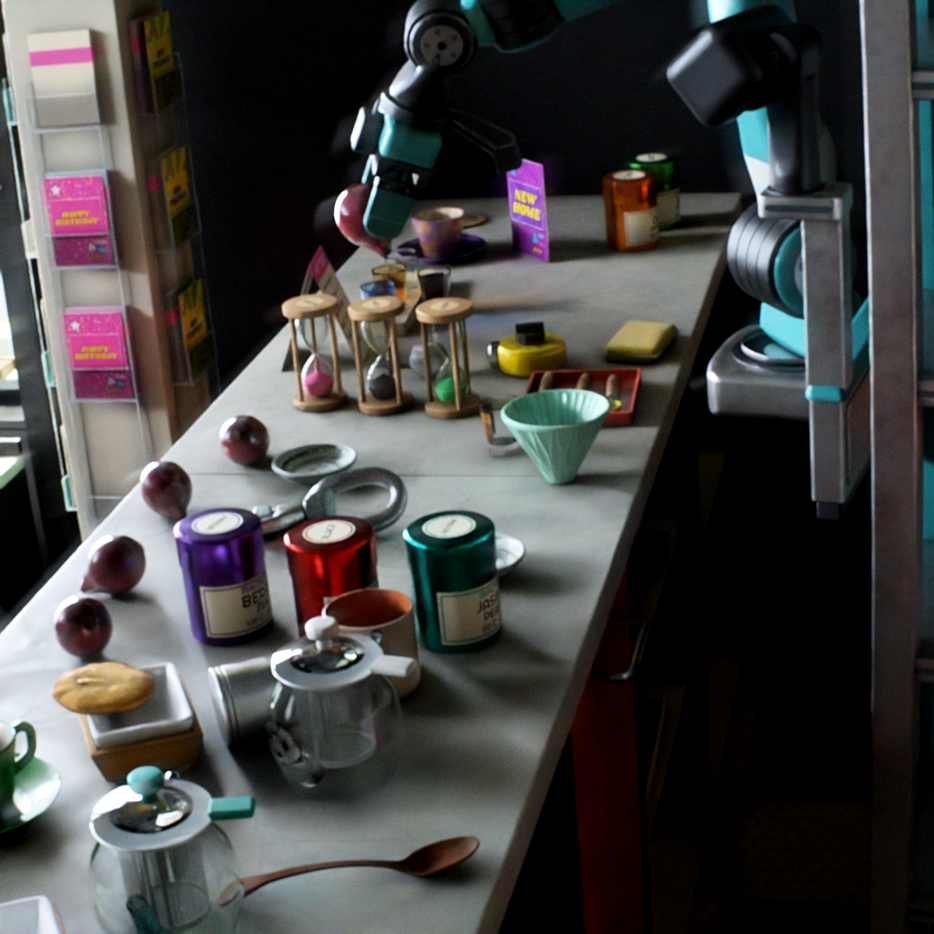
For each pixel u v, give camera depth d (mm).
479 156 3322
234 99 3378
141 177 3152
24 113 3130
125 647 1860
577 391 2170
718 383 2000
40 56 3072
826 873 3000
